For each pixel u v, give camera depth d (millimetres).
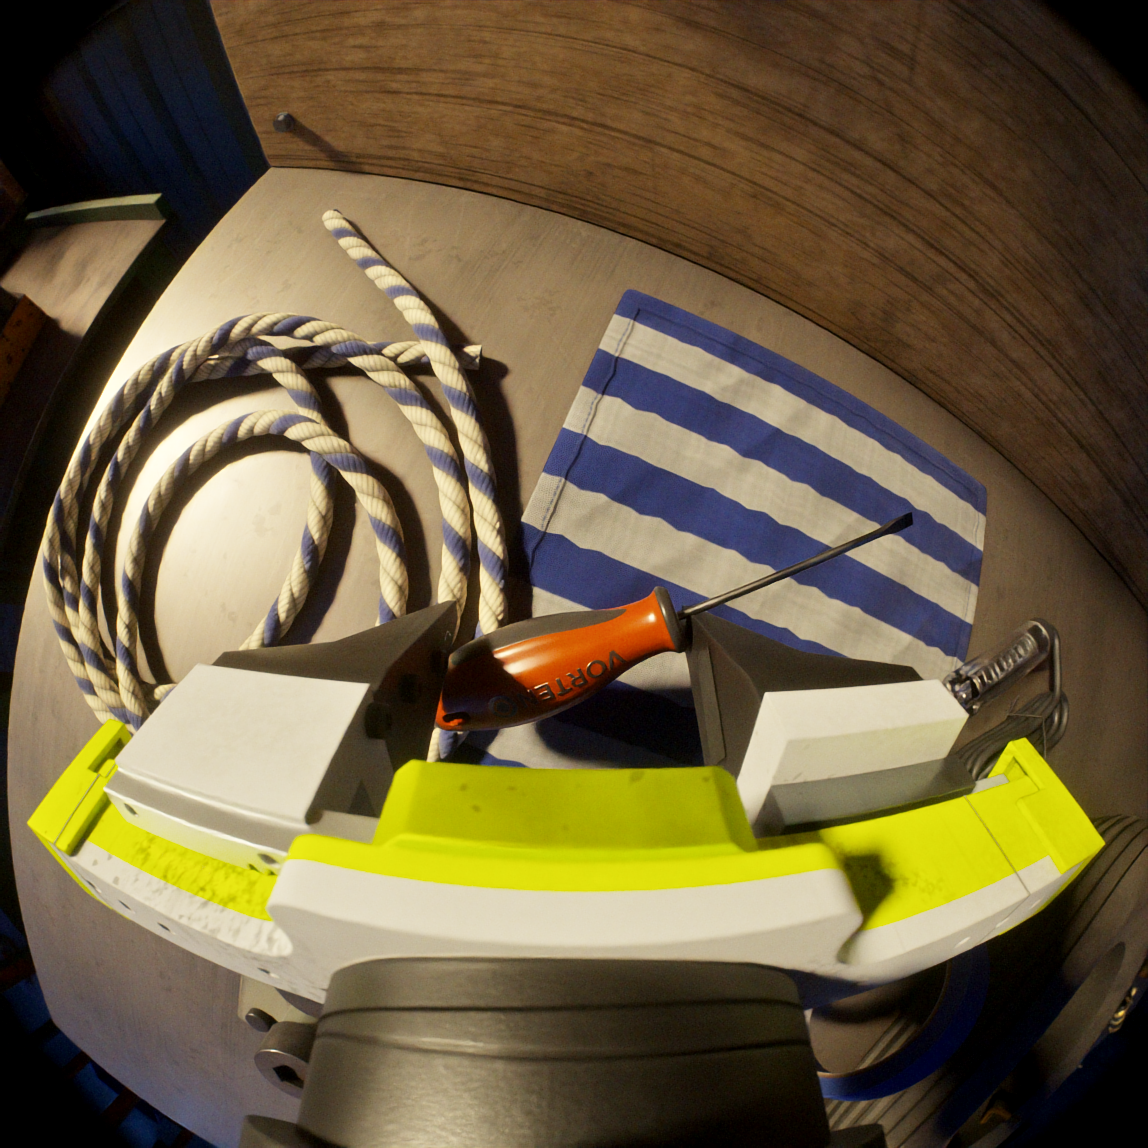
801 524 193
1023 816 54
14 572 390
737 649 97
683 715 176
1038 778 59
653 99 126
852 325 200
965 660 198
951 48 53
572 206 196
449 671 127
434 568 174
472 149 172
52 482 506
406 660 91
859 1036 162
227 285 179
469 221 198
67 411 492
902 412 212
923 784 65
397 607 161
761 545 189
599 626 123
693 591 183
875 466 203
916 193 117
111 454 160
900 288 164
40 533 504
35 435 198
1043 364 148
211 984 130
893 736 66
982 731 194
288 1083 84
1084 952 94
